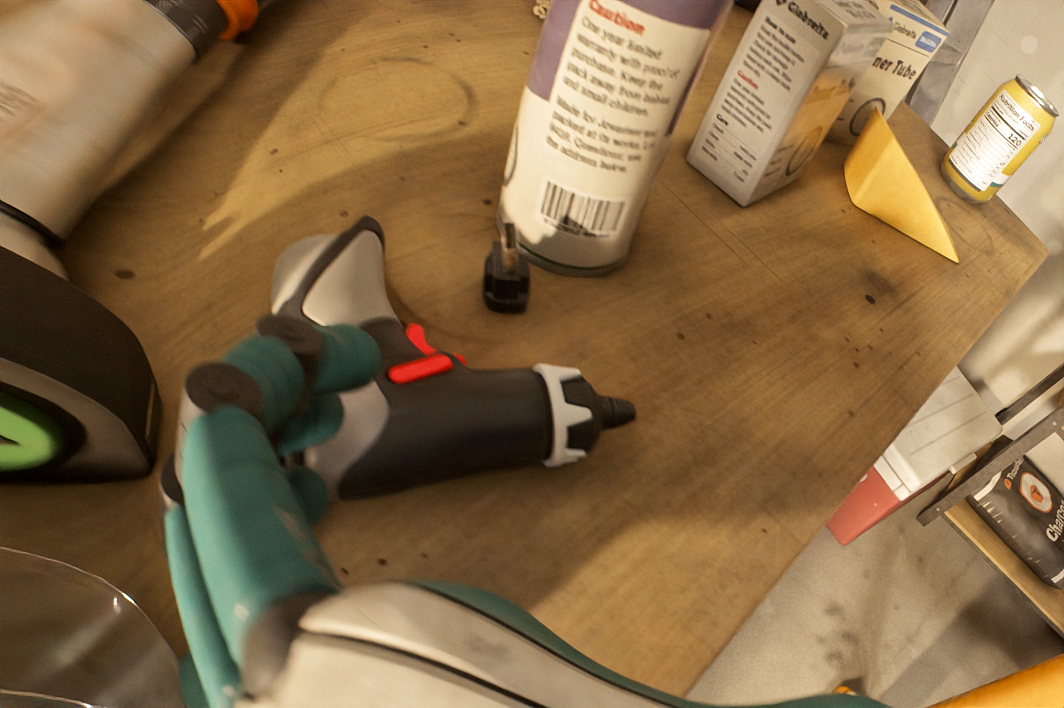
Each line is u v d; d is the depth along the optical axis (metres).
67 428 0.075
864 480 1.327
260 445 0.060
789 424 0.265
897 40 0.376
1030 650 1.728
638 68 0.164
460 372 0.151
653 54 0.161
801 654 1.263
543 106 0.172
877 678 1.352
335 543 0.138
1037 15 1.200
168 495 0.057
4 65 0.101
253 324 0.140
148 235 0.113
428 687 0.051
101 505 0.087
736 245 0.305
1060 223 1.474
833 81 0.290
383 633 0.051
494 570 0.163
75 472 0.082
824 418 0.282
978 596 1.700
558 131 0.177
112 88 0.111
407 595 0.054
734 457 0.238
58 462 0.079
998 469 1.476
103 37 0.114
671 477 0.216
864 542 1.530
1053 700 0.767
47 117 0.100
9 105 0.098
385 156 0.196
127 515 0.091
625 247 0.239
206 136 0.135
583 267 0.228
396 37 0.222
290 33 0.175
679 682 0.182
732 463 0.236
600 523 0.191
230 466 0.054
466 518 0.164
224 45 0.151
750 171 0.308
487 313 0.198
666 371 0.237
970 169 0.526
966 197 0.551
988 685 0.878
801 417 0.272
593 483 0.195
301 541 0.056
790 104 0.277
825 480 0.263
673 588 0.196
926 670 1.452
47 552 0.079
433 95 0.224
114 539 0.087
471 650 0.055
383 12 0.222
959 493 1.573
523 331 0.204
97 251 0.104
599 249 0.224
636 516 0.200
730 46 0.428
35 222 0.094
